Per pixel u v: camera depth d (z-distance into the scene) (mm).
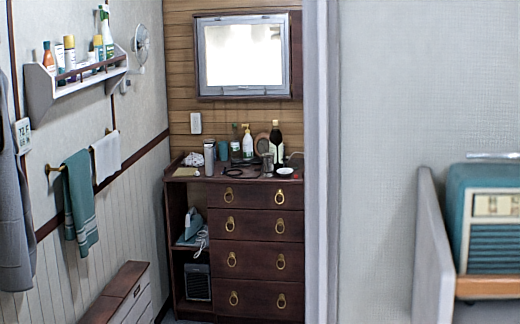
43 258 2055
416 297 721
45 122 2069
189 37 3451
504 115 699
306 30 709
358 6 702
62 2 2167
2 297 1762
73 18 2273
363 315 801
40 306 2022
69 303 2265
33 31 1953
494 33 677
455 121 713
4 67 1771
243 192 3164
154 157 3356
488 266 575
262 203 3159
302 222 3143
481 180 567
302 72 3269
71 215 2175
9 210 1622
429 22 690
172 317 3516
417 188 744
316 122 735
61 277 2200
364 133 739
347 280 793
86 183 2264
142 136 3148
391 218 760
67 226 2168
